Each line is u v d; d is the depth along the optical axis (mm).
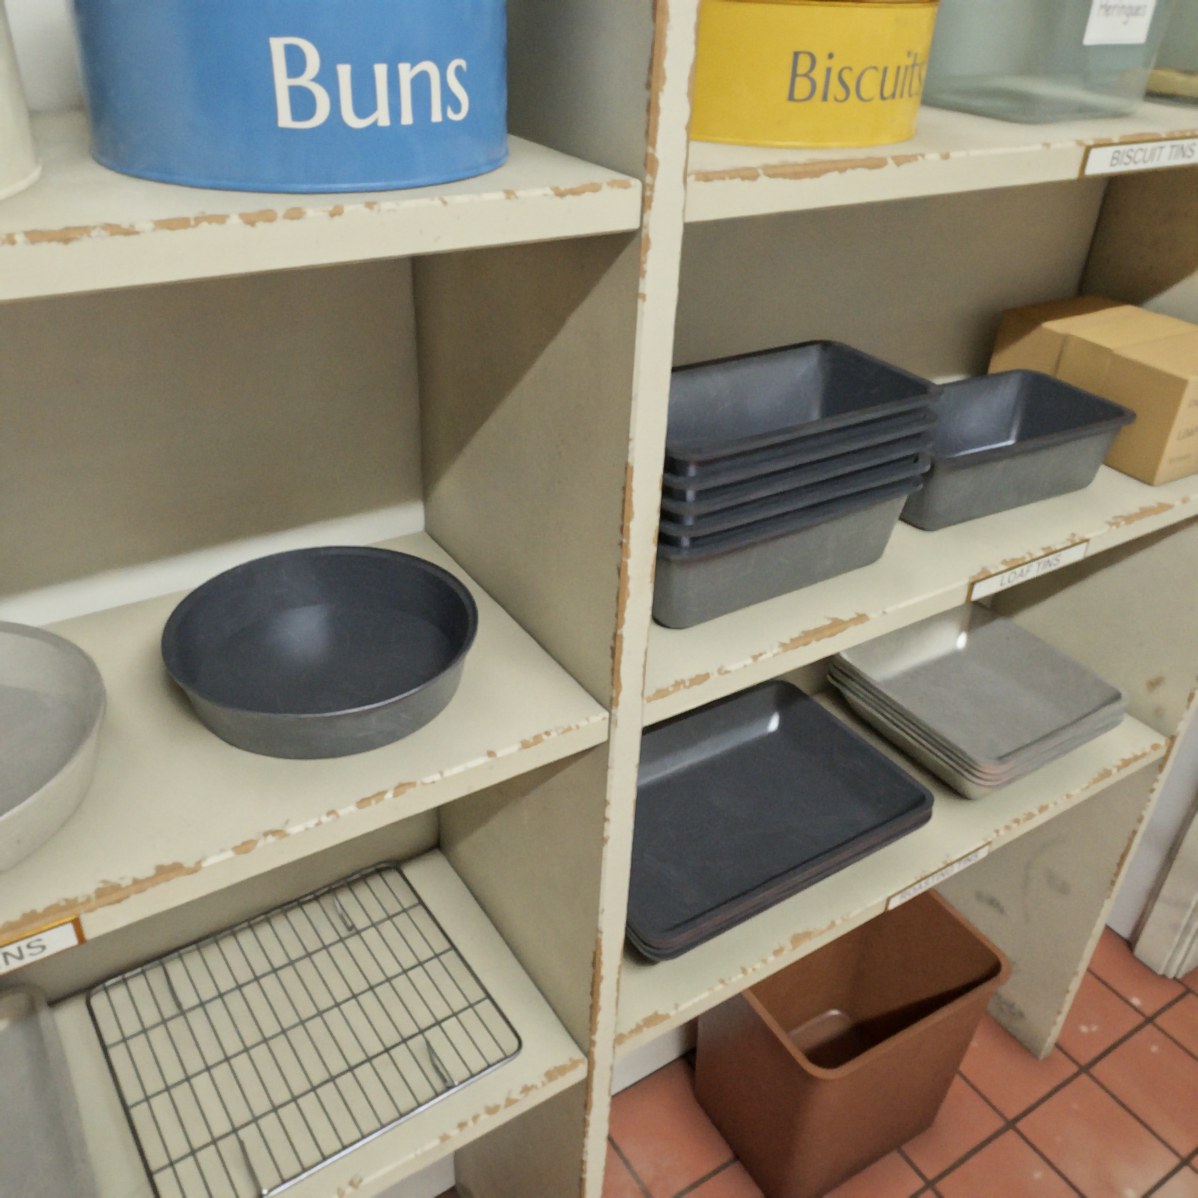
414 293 727
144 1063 799
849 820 1020
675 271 514
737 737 1103
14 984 816
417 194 441
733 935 926
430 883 959
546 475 636
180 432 688
